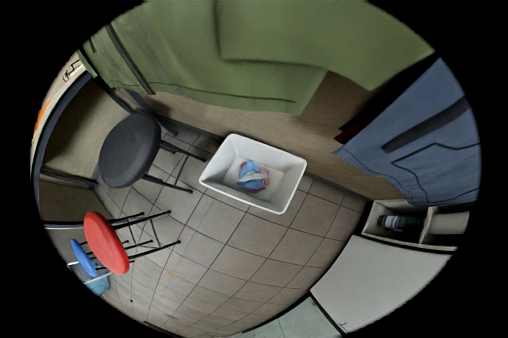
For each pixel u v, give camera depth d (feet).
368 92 0.457
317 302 0.907
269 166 2.330
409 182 0.465
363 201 2.209
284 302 1.329
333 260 1.773
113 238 0.568
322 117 0.858
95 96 1.041
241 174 2.114
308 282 1.579
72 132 0.837
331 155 1.311
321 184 2.295
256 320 0.942
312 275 1.652
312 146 1.326
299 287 1.530
